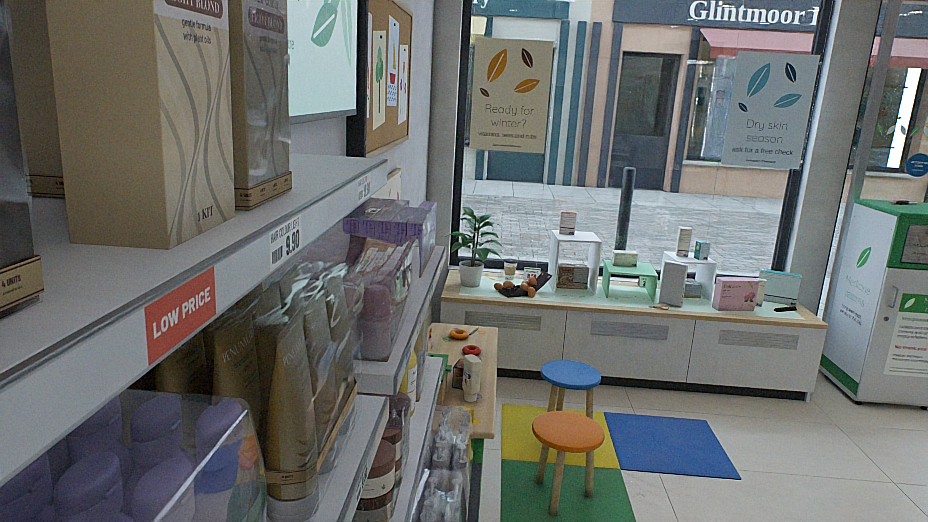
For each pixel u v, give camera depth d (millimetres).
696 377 3402
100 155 311
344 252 1125
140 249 320
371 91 1973
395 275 1030
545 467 2541
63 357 204
